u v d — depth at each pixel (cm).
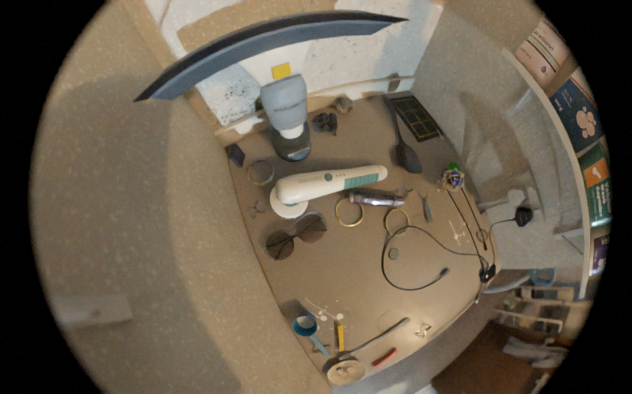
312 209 36.9
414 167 37.9
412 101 46.1
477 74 21.5
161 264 10.0
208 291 14.8
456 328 97.3
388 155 40.5
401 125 43.3
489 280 30.9
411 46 29.8
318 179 29.0
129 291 5.3
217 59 9.7
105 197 5.5
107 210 5.5
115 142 6.8
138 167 10.1
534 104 10.4
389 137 42.0
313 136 41.7
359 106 44.7
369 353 27.9
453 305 30.1
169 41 10.7
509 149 22.8
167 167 15.3
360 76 38.5
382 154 40.5
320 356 27.9
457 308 29.7
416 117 44.2
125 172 8.1
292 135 29.8
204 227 20.1
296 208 33.7
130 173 8.8
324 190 30.0
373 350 28.1
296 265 33.8
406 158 40.0
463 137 37.0
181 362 5.6
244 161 39.9
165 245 11.5
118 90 5.8
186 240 15.2
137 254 7.6
